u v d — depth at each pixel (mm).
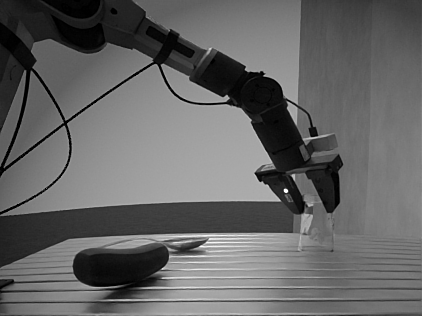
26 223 10055
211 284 425
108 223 8583
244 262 540
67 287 402
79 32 330
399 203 1428
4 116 344
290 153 505
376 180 1692
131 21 337
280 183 576
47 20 318
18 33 309
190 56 385
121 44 372
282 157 510
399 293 415
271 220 8802
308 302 375
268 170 563
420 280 474
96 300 363
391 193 1509
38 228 8454
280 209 11944
